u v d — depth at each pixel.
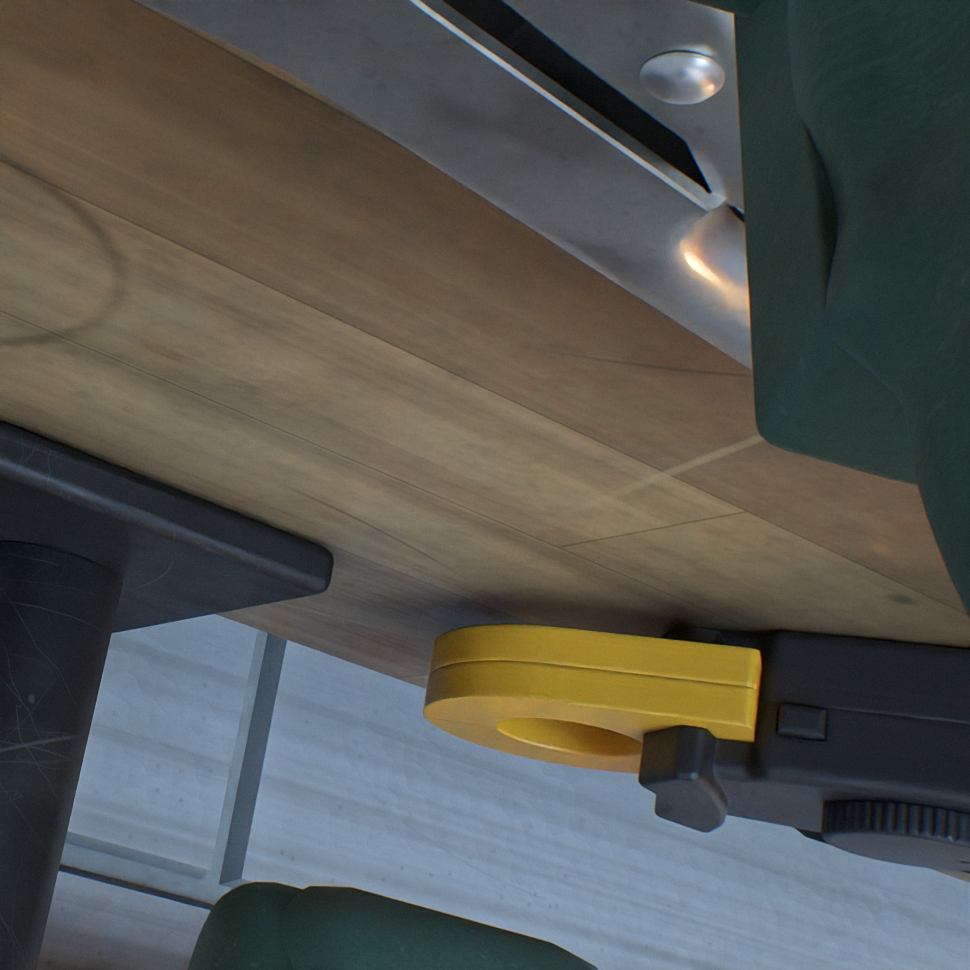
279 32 0.147
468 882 0.494
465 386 0.255
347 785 0.478
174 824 0.447
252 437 0.294
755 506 0.277
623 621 0.353
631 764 0.374
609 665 0.333
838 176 0.057
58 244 0.237
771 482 0.266
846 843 0.336
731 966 0.544
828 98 0.058
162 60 0.187
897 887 0.592
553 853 0.513
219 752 0.458
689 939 0.536
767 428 0.056
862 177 0.055
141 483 0.324
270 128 0.196
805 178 0.058
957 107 0.053
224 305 0.245
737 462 0.261
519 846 0.507
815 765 0.323
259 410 0.281
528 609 0.359
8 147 0.213
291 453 0.298
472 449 0.278
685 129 0.148
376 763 0.484
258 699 0.474
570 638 0.337
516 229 0.207
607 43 0.139
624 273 0.175
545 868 0.510
